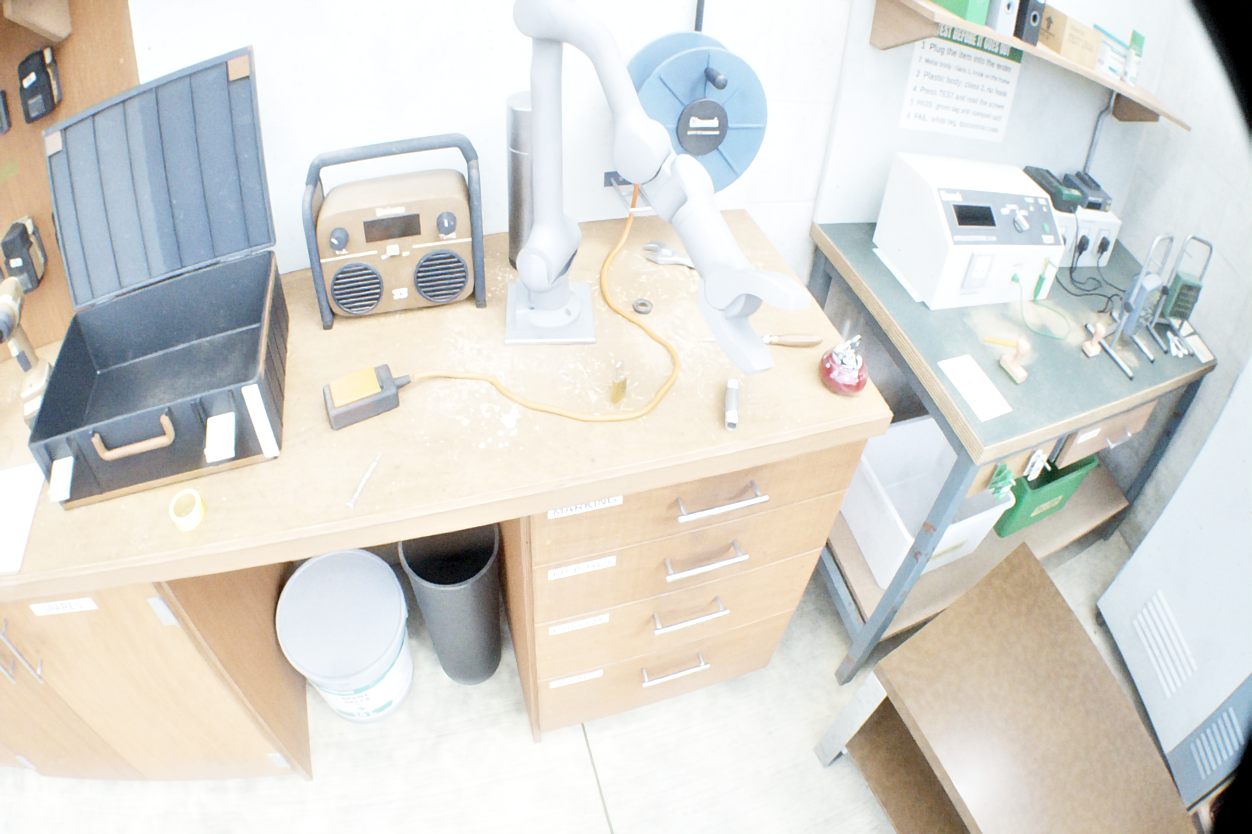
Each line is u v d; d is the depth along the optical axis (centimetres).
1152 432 177.9
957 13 95.7
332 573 150.4
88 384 93.9
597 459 92.1
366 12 92.2
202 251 96.6
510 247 118.1
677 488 99.8
